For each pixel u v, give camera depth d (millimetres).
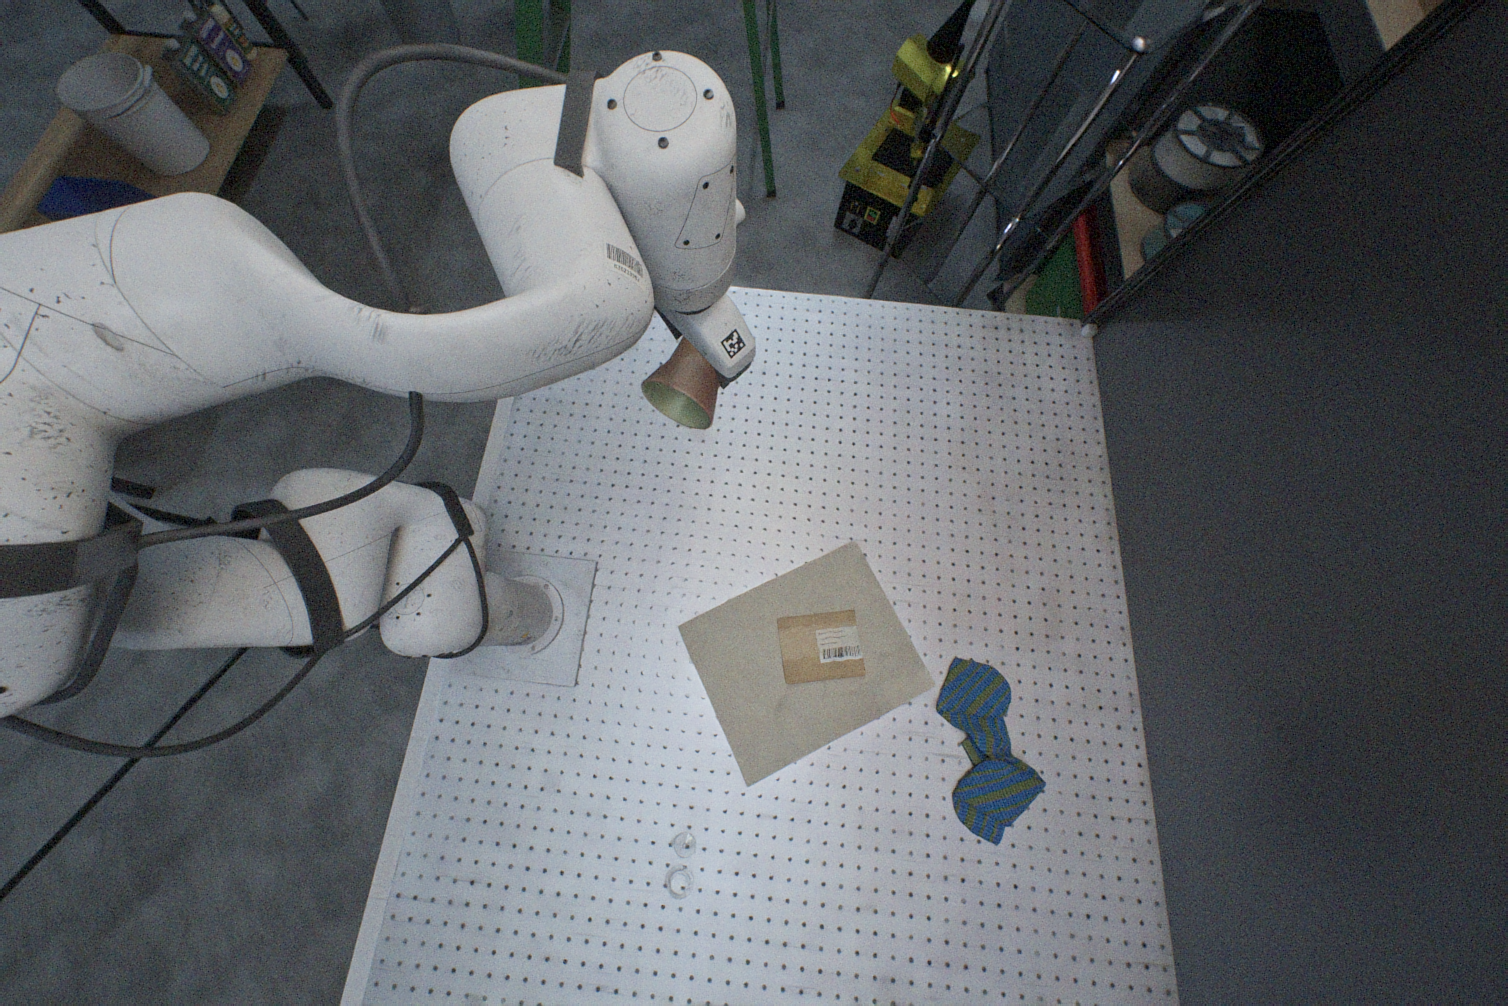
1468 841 425
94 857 1290
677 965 663
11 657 214
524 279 230
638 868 695
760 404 905
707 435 887
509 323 218
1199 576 688
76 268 188
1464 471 449
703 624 790
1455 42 485
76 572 196
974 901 687
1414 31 502
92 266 189
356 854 1296
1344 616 524
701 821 712
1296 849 545
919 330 954
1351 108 561
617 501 850
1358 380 533
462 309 1784
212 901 1264
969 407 907
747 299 971
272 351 221
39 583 186
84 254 189
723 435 887
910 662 777
